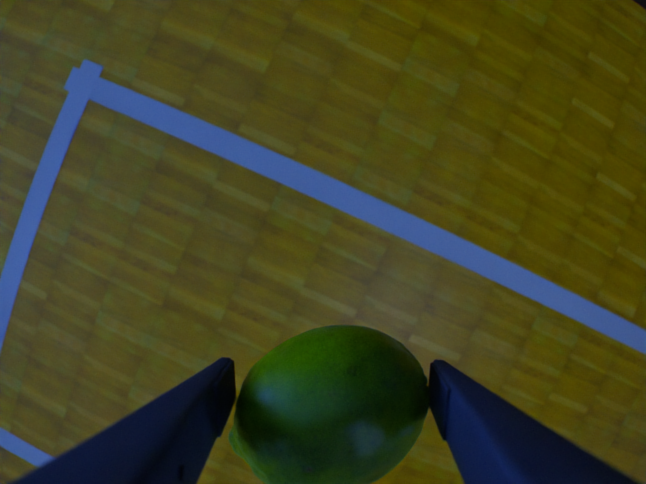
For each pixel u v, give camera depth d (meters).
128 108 0.346
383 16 0.349
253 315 0.362
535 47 0.355
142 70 0.344
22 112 0.342
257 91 0.349
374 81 0.353
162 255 0.356
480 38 0.353
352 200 0.359
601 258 0.371
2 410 0.360
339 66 0.351
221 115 0.350
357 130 0.355
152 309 0.359
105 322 0.358
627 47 0.358
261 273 0.360
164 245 0.355
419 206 0.361
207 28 0.344
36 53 0.338
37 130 0.344
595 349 0.377
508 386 0.376
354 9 0.347
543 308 0.372
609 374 0.380
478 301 0.369
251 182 0.355
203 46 0.345
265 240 0.358
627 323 0.377
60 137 0.345
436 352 0.371
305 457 0.104
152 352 0.361
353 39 0.349
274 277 0.361
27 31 0.336
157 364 0.362
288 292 0.362
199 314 0.360
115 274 0.355
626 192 0.368
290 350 0.122
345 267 0.362
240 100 0.349
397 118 0.355
